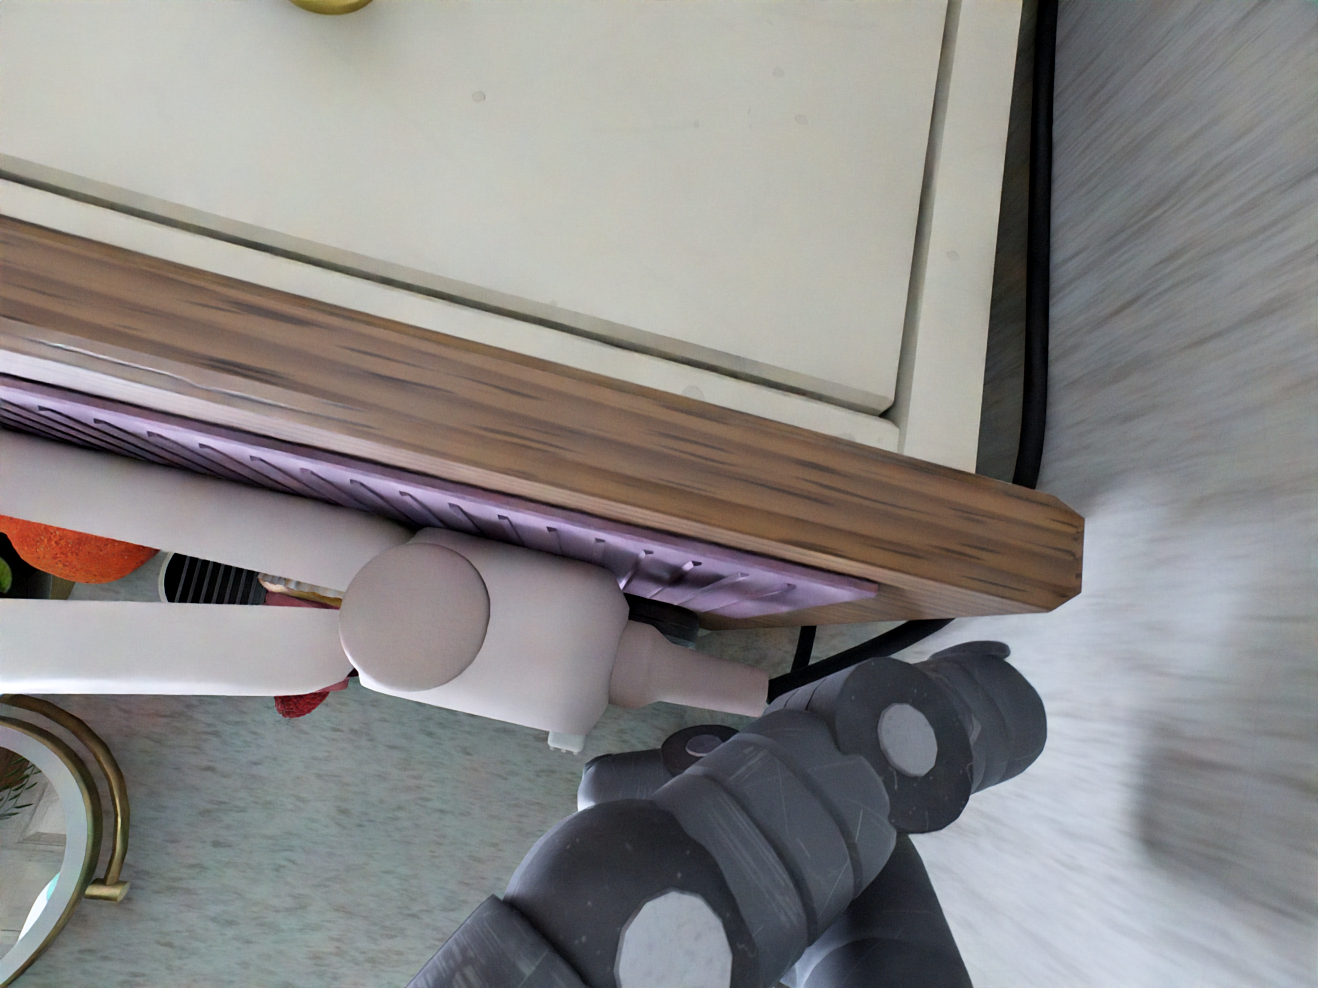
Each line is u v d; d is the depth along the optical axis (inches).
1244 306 5.09
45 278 3.80
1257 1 5.80
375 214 4.96
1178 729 4.75
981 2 6.40
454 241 5.01
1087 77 7.93
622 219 5.26
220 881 18.86
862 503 4.22
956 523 4.28
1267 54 5.54
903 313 5.48
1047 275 7.49
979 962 6.07
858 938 3.24
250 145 4.95
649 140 5.48
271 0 5.26
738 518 4.16
